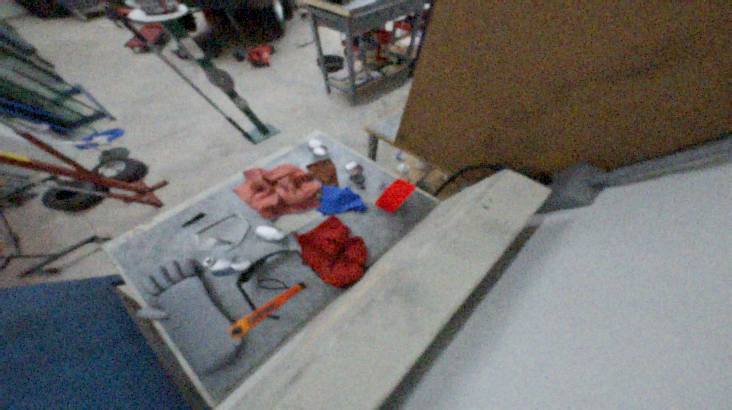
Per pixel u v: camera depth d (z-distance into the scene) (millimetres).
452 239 195
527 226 298
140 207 1378
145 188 1409
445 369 185
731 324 93
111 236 1274
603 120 222
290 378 147
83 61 2331
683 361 94
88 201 1326
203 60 1049
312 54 2441
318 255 368
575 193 242
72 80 2137
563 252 204
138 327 406
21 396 251
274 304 225
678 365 94
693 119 181
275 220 407
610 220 196
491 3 199
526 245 260
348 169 415
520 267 232
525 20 195
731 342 89
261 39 2630
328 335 172
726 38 141
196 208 420
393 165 1577
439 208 365
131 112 1880
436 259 185
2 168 1385
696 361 91
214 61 2347
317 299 335
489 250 190
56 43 2546
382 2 1204
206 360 277
